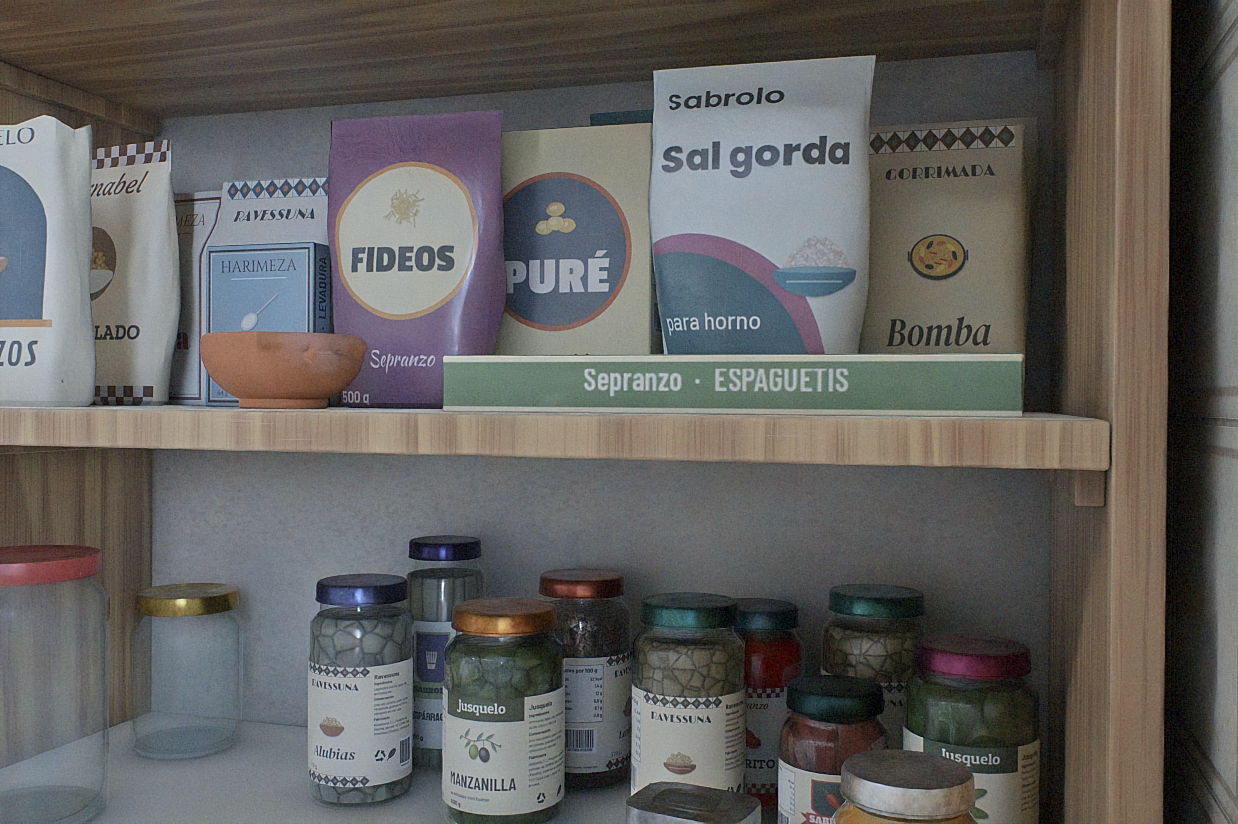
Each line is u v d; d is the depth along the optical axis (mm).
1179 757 522
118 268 803
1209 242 467
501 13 714
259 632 967
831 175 621
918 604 742
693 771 686
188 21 734
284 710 961
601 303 734
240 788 800
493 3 696
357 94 907
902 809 504
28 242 654
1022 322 670
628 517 870
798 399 507
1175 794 531
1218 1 455
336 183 736
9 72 830
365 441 546
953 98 798
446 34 756
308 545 953
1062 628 669
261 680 967
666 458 502
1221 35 449
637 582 868
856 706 659
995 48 778
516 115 896
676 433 500
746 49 784
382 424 543
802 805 663
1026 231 676
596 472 877
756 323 624
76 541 913
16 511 855
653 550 864
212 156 979
